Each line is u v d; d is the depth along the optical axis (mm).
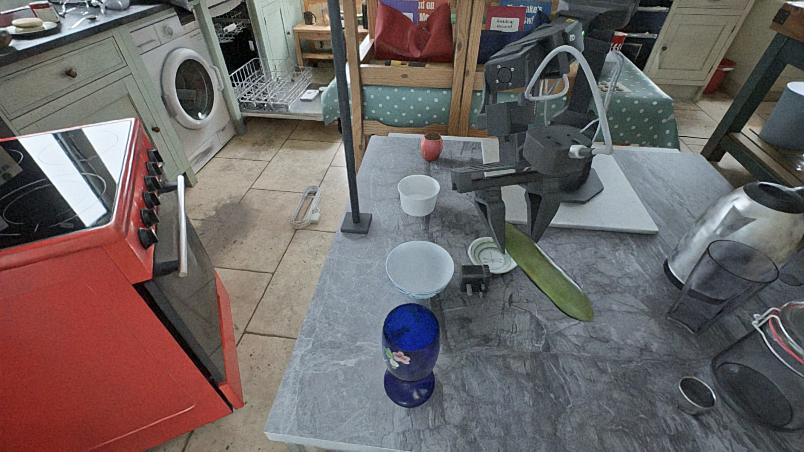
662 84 3080
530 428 485
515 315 619
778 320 439
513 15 1397
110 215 669
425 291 581
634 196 853
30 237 624
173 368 931
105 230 639
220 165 2347
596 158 982
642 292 656
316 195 2023
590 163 832
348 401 511
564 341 582
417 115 1410
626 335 591
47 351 745
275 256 1737
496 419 494
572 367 549
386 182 917
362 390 523
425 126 1398
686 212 828
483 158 987
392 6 1382
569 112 778
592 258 720
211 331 1153
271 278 1637
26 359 735
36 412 830
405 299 644
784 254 546
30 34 1331
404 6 1376
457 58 1200
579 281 676
